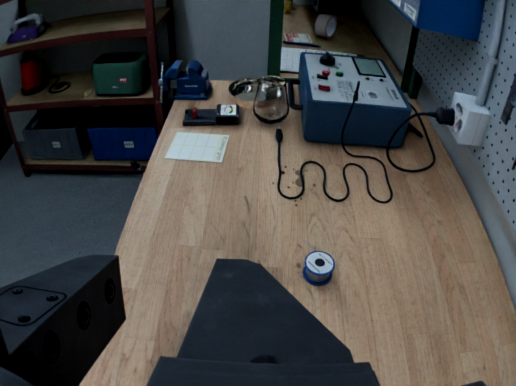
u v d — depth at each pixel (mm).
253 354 73
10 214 1925
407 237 684
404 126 843
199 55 2081
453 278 613
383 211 733
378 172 821
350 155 854
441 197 769
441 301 579
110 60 1766
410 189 784
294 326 85
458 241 677
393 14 1326
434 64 890
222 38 2012
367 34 1531
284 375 55
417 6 714
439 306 572
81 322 99
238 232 683
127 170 2132
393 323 552
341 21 1632
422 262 640
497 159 617
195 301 575
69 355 90
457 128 695
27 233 1829
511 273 615
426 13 629
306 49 1327
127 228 679
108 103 1845
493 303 570
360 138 871
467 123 650
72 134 2023
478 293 588
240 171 808
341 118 838
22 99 1873
